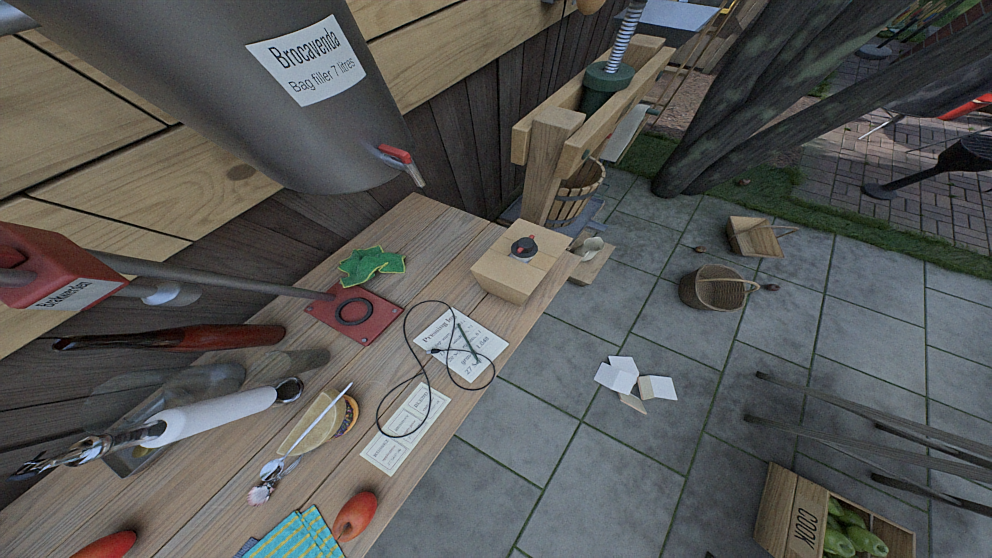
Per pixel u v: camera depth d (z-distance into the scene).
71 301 0.165
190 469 0.392
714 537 0.930
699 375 1.196
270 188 0.416
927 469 1.024
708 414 1.122
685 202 1.717
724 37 2.255
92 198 0.278
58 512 0.369
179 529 0.362
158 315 0.439
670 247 1.544
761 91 1.001
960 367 1.205
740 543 0.922
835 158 1.922
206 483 0.384
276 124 0.180
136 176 0.293
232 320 0.563
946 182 1.791
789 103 0.975
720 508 0.968
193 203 0.350
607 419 1.113
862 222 1.618
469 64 0.592
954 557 0.901
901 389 1.161
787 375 1.192
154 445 0.271
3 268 0.148
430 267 0.562
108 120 0.256
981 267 1.465
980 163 1.321
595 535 0.934
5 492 0.419
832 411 1.121
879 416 0.788
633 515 0.960
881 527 0.852
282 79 0.158
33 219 0.257
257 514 0.366
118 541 0.335
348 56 0.177
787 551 0.836
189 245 0.411
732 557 0.905
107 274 0.177
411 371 0.458
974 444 0.628
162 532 0.358
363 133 0.220
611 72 0.476
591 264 1.357
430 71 0.520
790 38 0.942
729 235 1.531
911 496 0.981
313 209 0.545
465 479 1.016
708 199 1.730
